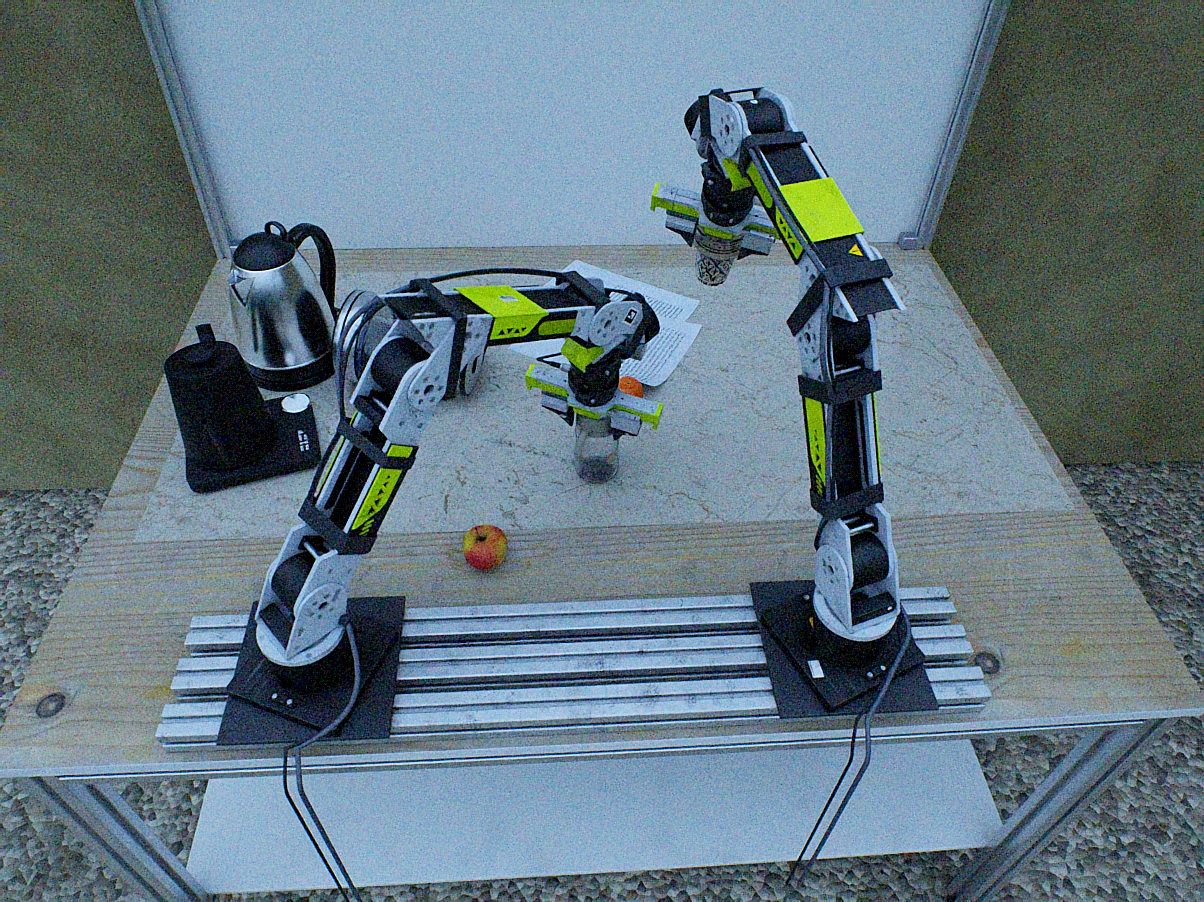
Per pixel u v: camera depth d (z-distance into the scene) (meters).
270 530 1.188
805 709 0.967
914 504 1.257
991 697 1.035
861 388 0.865
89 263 1.840
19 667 1.930
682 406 1.397
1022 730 1.060
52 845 1.657
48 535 2.204
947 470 1.309
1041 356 2.196
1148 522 2.341
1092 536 1.222
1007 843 1.426
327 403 1.378
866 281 0.822
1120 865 1.686
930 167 1.666
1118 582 1.165
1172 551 2.269
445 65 1.468
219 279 1.620
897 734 1.051
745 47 1.481
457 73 1.479
